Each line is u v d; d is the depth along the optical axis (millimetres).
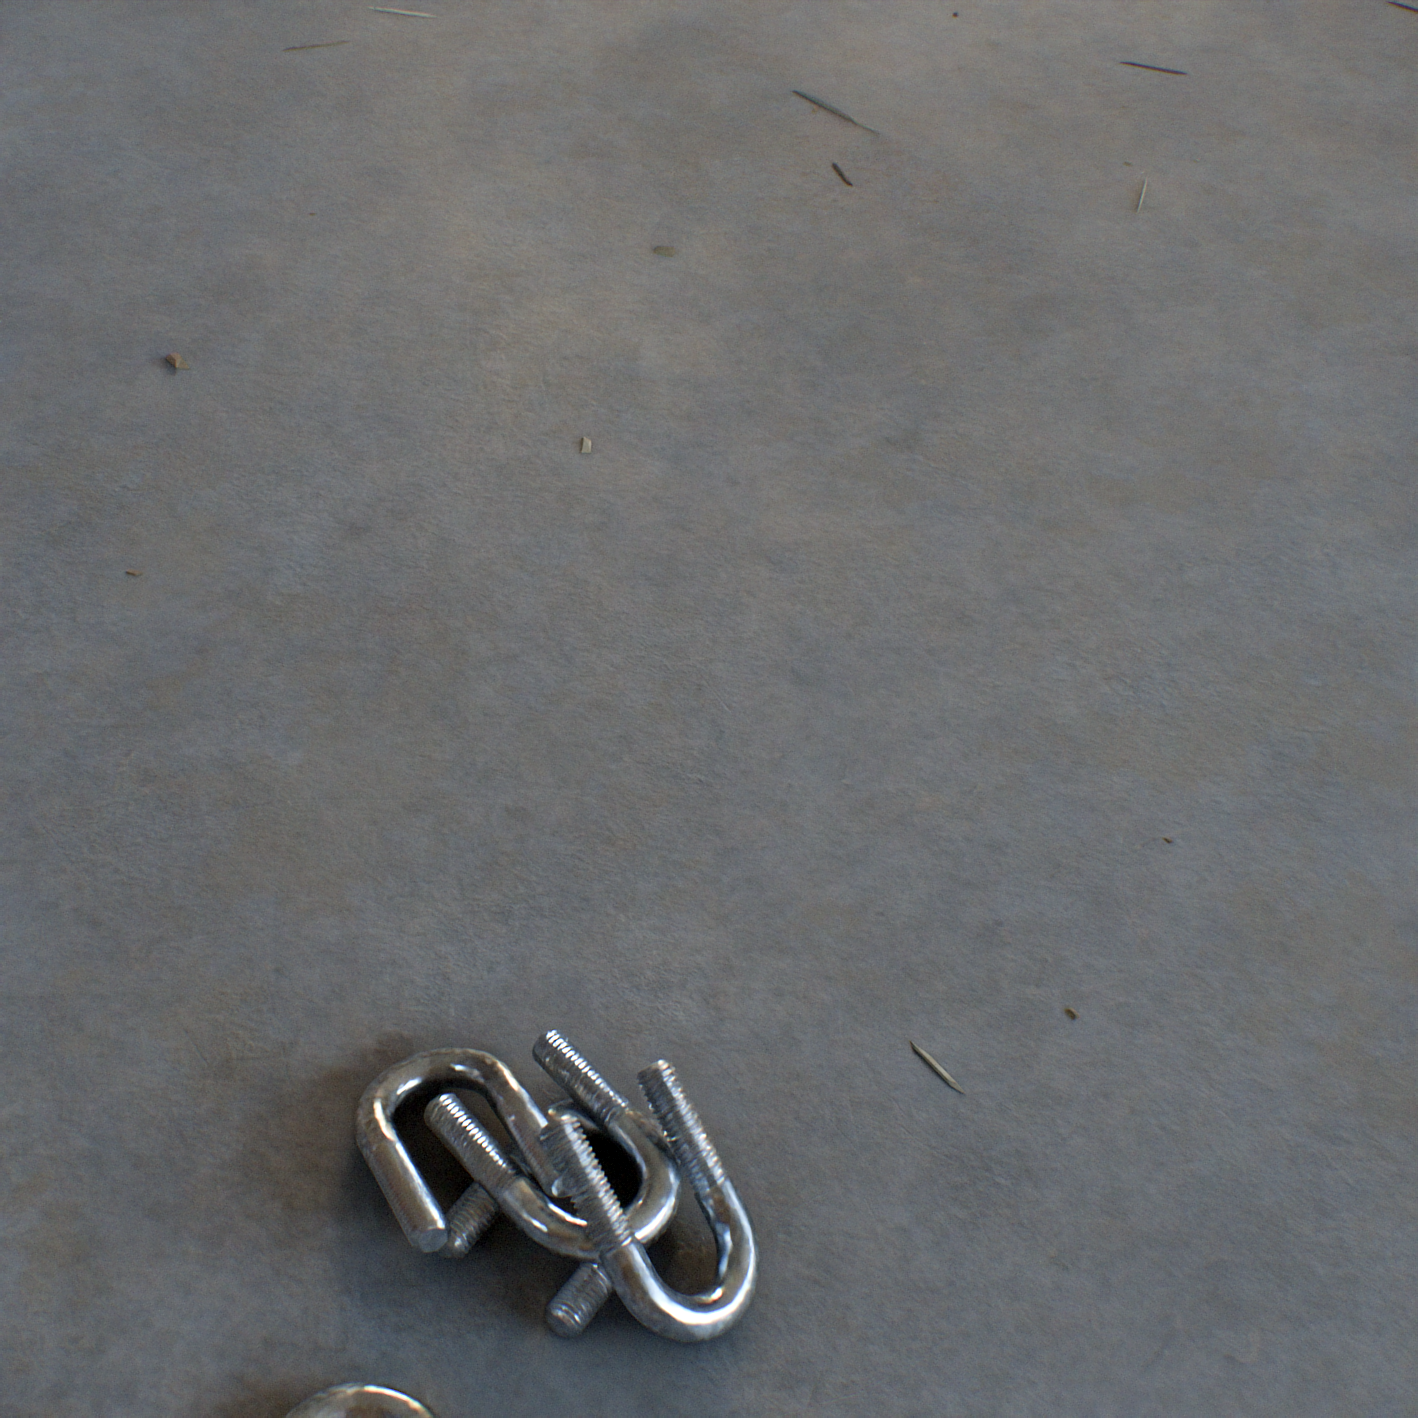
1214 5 1060
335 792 603
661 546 699
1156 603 691
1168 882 595
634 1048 540
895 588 689
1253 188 914
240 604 663
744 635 666
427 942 562
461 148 900
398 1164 489
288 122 908
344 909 570
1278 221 893
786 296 823
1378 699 661
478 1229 488
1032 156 925
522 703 636
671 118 932
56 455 717
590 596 677
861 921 577
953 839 603
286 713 627
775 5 1029
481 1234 492
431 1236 472
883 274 840
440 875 581
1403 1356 485
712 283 828
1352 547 721
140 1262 484
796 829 603
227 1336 472
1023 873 595
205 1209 496
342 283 811
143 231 832
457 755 617
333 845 587
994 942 574
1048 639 674
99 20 973
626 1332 478
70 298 792
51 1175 501
